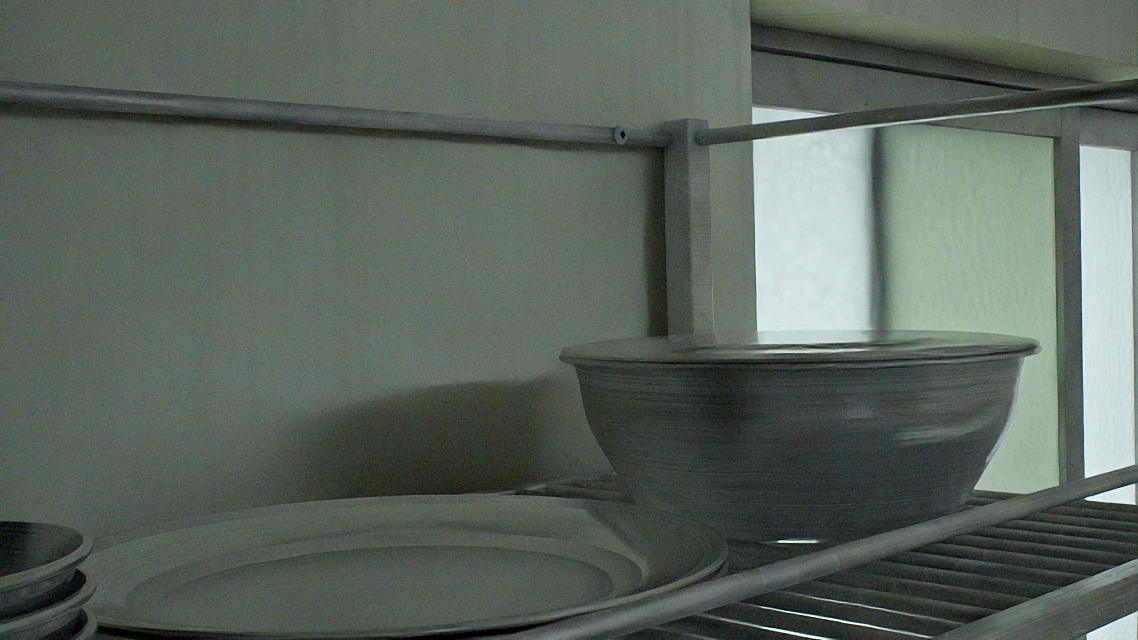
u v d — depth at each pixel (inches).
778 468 18.86
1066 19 42.35
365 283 24.00
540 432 26.95
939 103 24.68
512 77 26.38
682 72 29.83
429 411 25.01
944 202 43.37
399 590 15.87
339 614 14.81
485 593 15.60
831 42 38.27
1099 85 22.63
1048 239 48.24
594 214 27.96
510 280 26.37
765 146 36.97
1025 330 47.11
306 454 23.17
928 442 18.86
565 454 27.43
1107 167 53.73
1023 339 20.52
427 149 24.95
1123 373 54.84
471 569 16.89
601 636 10.54
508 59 26.31
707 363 18.55
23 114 19.79
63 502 20.24
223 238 22.06
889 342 19.81
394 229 24.44
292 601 15.47
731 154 31.02
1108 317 53.86
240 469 22.30
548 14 27.03
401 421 24.57
